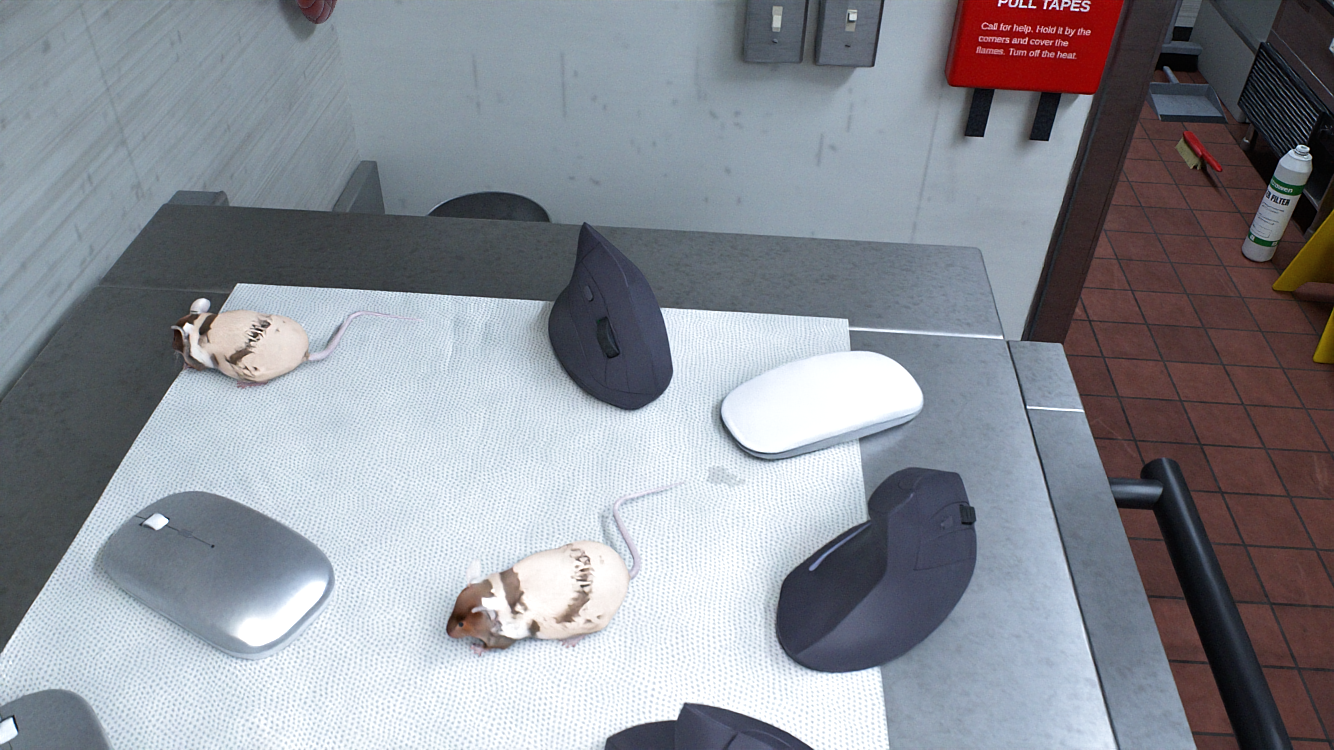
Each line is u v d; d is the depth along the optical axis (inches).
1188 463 93.51
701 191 55.83
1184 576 21.39
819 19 48.50
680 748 14.10
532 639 18.14
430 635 18.16
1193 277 115.76
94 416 22.18
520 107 53.39
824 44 48.24
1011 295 58.73
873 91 51.52
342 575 19.09
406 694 17.27
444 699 17.22
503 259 26.92
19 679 17.26
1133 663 18.33
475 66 52.11
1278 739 18.24
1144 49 48.60
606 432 22.09
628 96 52.60
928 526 17.19
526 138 54.51
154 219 28.03
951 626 18.59
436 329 24.61
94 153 31.98
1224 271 116.81
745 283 26.35
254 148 43.14
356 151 55.32
